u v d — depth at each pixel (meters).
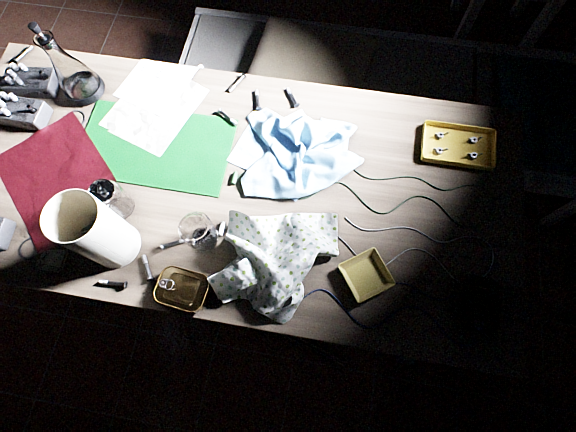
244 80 0.964
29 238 0.835
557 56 1.487
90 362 1.465
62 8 2.058
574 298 1.510
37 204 0.863
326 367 1.444
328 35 1.413
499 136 0.898
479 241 0.816
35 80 0.932
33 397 1.429
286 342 1.476
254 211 0.848
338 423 1.381
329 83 1.338
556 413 1.379
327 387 1.421
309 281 0.795
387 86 1.472
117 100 0.952
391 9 2.013
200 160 0.889
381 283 0.783
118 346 1.483
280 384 1.427
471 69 1.491
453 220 0.830
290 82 0.960
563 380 1.414
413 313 0.770
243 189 0.857
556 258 1.563
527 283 1.532
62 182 0.879
